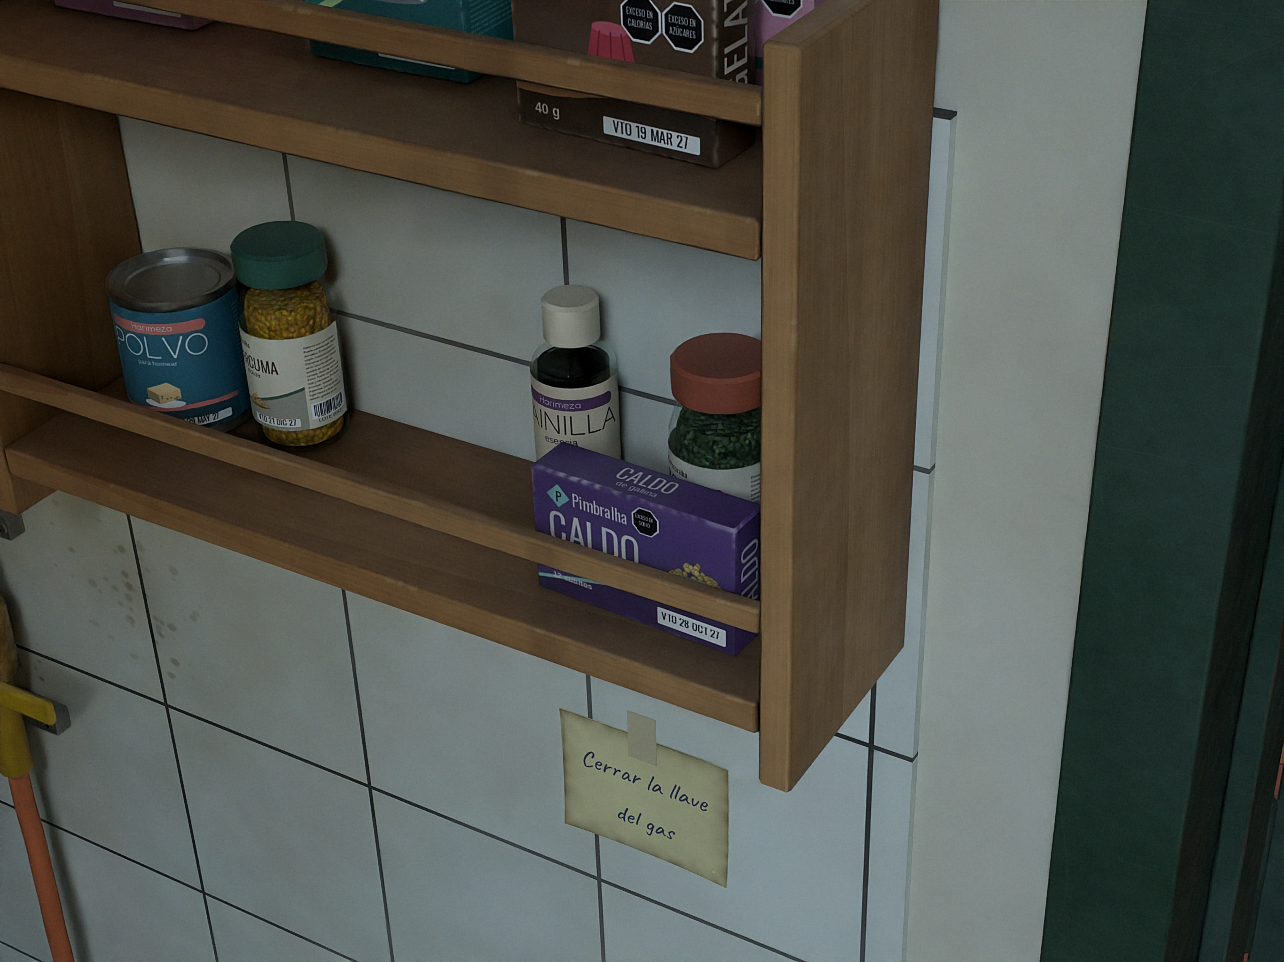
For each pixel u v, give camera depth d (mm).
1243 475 713
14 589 1176
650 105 636
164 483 885
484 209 837
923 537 798
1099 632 773
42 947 1379
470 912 1091
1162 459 721
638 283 812
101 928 1322
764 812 927
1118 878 829
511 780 1015
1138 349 704
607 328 833
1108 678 781
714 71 648
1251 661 824
